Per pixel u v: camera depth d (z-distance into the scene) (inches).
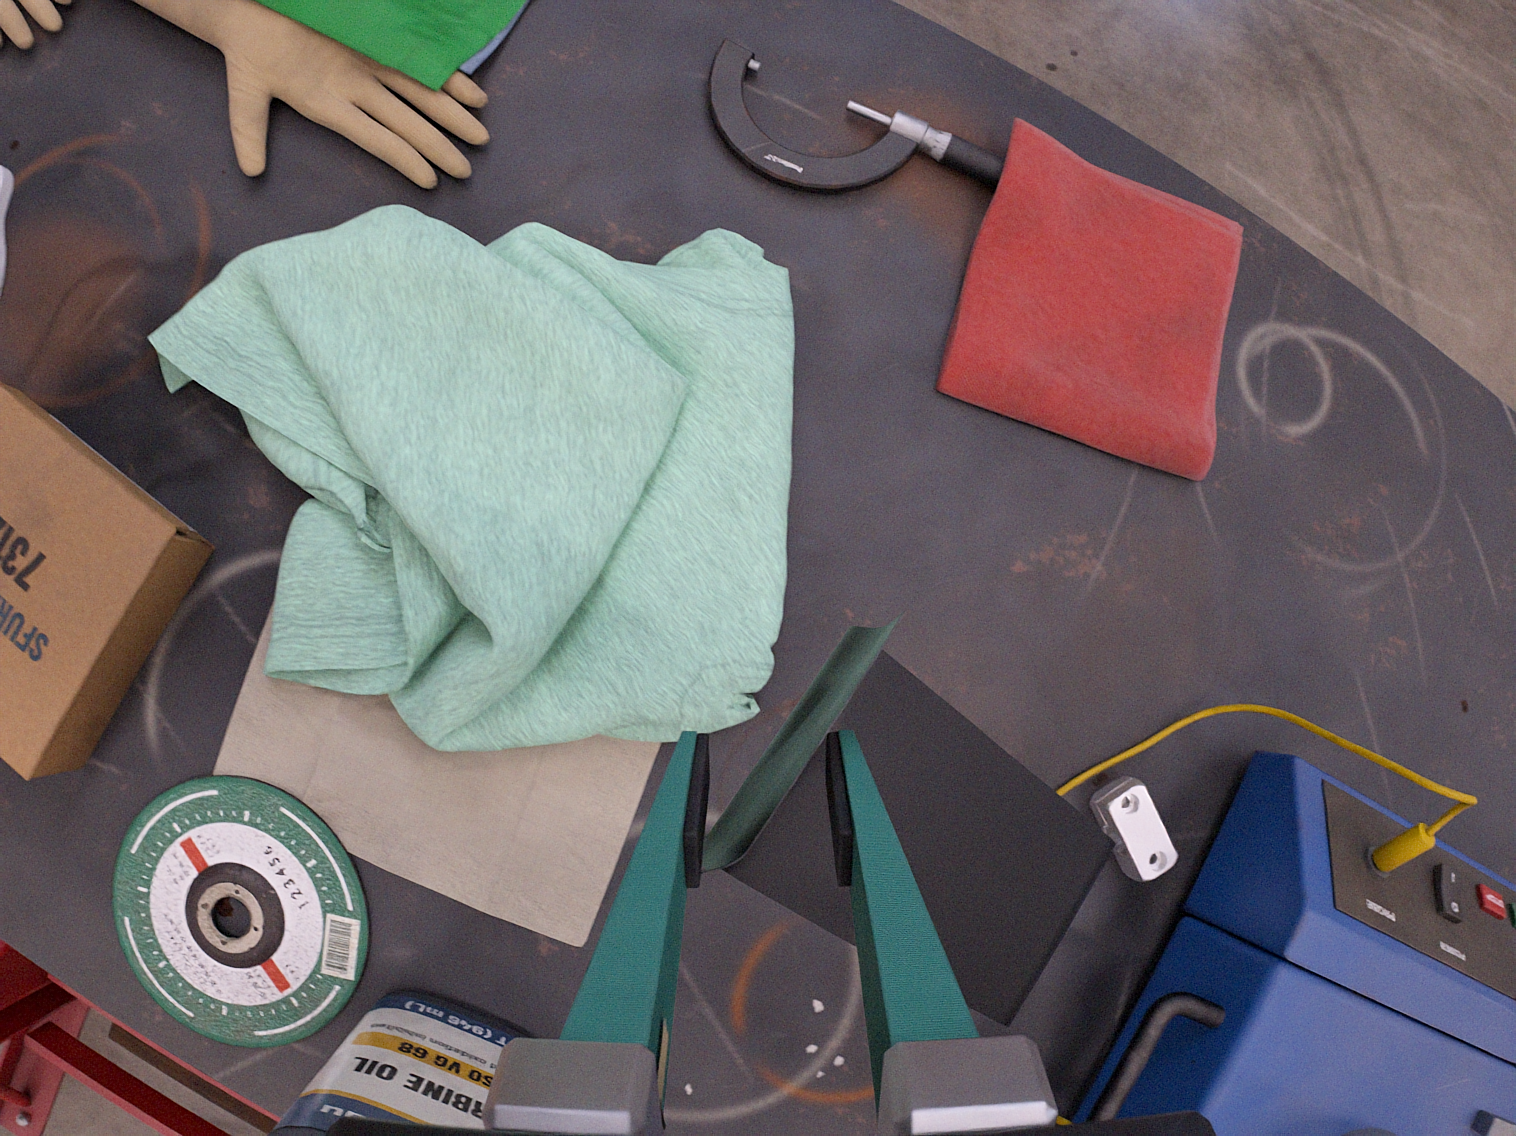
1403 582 20.69
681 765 5.90
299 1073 17.14
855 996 18.53
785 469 18.46
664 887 4.57
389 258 16.70
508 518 16.40
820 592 19.10
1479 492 21.19
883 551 19.30
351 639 17.18
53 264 17.81
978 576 19.48
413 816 17.82
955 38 20.50
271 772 17.58
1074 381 19.47
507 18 19.12
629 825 18.29
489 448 16.72
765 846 6.61
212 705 17.58
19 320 17.63
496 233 18.96
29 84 18.00
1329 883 15.88
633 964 3.97
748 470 18.08
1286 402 20.66
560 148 19.25
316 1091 12.53
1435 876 17.03
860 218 19.83
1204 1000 15.83
